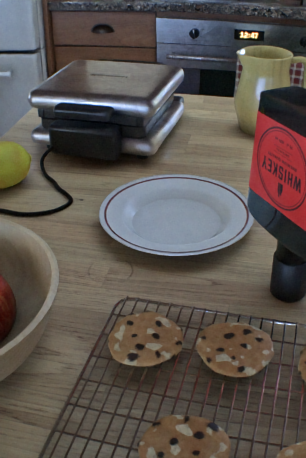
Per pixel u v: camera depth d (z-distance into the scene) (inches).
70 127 35.85
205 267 27.68
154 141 36.46
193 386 21.37
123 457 18.69
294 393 20.86
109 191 34.12
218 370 20.69
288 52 38.75
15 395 21.05
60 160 37.82
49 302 20.45
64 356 22.82
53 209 32.06
